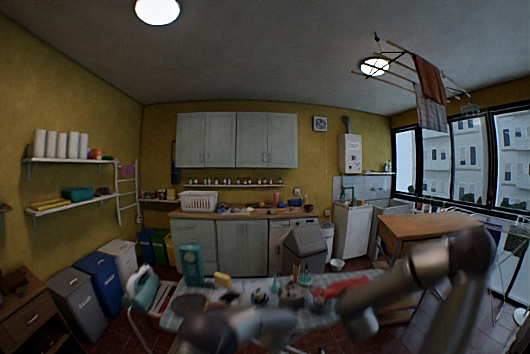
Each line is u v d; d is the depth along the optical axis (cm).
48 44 41.2
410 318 87.7
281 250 199.0
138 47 100.4
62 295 45.5
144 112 234.4
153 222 240.2
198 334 16.3
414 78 132.3
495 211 76.3
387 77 147.4
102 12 49.9
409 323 85.9
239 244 196.0
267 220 198.8
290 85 201.1
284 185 251.4
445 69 94.0
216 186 250.5
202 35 104.6
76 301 55.1
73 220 98.2
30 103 43.8
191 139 214.2
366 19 77.2
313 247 158.3
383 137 280.3
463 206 128.4
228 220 194.0
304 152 263.4
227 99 248.5
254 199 256.9
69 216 93.6
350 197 273.4
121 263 128.0
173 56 126.1
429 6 42.5
